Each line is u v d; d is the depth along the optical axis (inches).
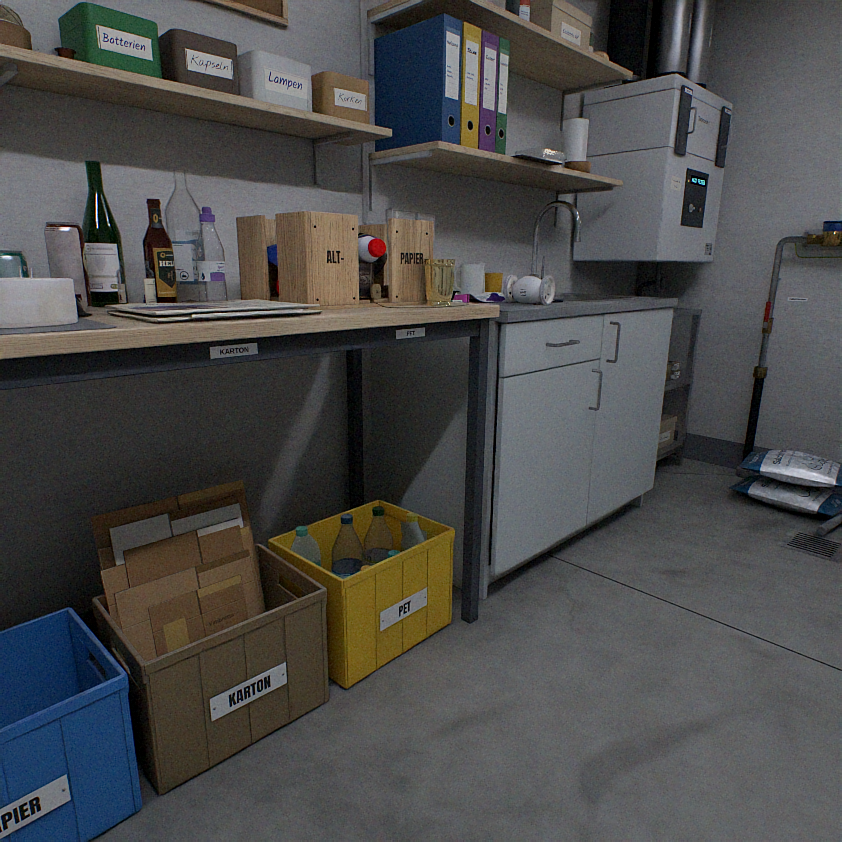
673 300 91.17
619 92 97.54
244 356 42.04
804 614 70.52
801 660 62.24
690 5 94.82
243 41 60.45
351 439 77.70
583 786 46.90
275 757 49.36
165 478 63.12
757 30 105.93
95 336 34.14
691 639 65.57
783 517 97.92
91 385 56.36
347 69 69.49
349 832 42.91
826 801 45.80
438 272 55.92
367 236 54.58
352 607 55.39
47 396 53.94
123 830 42.89
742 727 53.09
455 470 72.43
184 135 58.11
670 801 45.66
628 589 75.60
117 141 54.13
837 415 107.36
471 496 64.36
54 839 39.85
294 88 57.68
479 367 60.58
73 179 52.27
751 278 113.31
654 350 90.52
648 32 114.17
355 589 55.25
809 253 106.16
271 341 43.34
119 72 46.34
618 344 78.99
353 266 52.39
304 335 45.24
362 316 47.58
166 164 57.44
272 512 73.52
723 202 114.46
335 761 49.02
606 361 80.50
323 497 78.79
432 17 64.44
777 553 85.54
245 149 62.66
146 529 52.88
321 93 60.86
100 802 41.70
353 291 52.90
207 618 55.12
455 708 55.01
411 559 60.36
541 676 59.42
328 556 67.83
